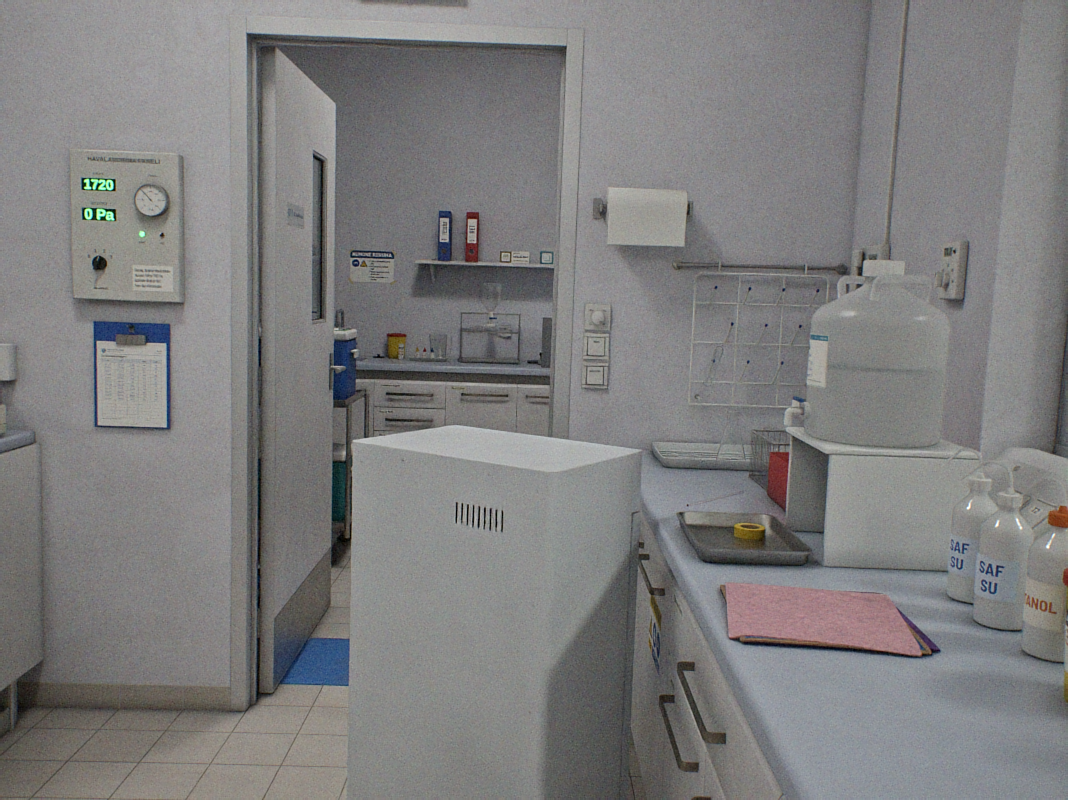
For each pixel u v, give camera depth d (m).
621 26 2.946
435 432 2.264
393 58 6.558
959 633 1.474
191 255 3.022
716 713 1.590
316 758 2.887
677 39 2.950
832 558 1.807
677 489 2.482
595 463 1.942
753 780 1.332
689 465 2.779
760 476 2.705
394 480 2.044
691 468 2.784
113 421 3.068
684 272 3.028
